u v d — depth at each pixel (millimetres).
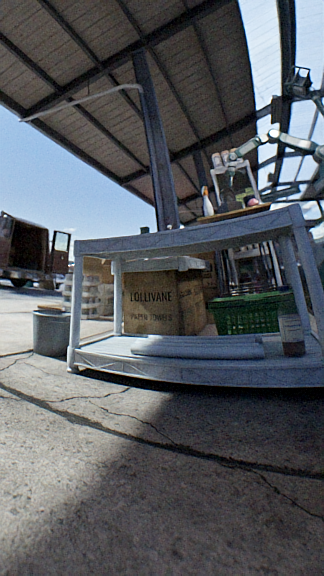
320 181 1123
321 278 933
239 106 7117
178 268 1001
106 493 163
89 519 125
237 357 474
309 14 4442
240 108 7189
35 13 4446
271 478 141
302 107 7168
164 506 135
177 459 215
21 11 4379
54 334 853
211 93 6527
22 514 129
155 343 668
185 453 229
